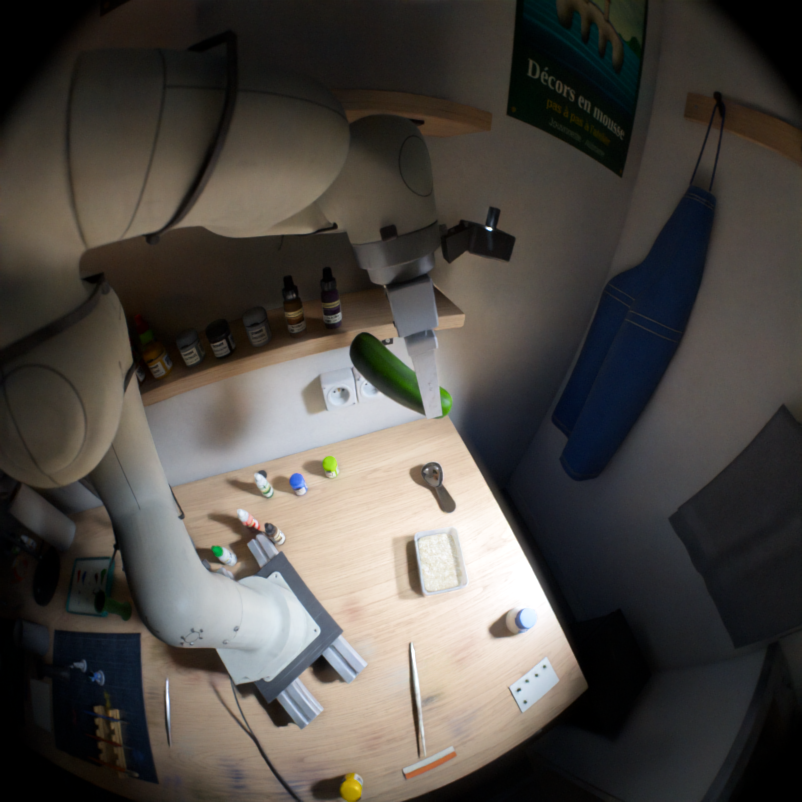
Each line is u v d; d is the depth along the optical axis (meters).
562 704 0.269
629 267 0.509
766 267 0.155
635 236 0.456
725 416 0.331
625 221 0.465
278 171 0.079
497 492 1.397
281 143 0.069
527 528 1.254
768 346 0.197
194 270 0.278
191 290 0.294
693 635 0.360
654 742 0.207
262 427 0.528
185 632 0.126
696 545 0.379
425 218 0.161
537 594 0.411
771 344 0.189
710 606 0.329
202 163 0.054
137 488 0.164
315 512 0.514
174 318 0.305
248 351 0.296
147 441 0.173
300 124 0.068
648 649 0.520
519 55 0.182
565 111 0.257
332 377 0.492
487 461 1.081
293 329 0.302
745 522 0.248
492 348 0.631
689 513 0.405
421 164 0.136
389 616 0.393
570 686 0.288
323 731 0.252
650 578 0.563
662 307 0.397
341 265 0.376
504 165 0.328
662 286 0.383
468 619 0.390
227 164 0.062
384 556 0.464
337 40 0.142
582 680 0.290
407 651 0.354
